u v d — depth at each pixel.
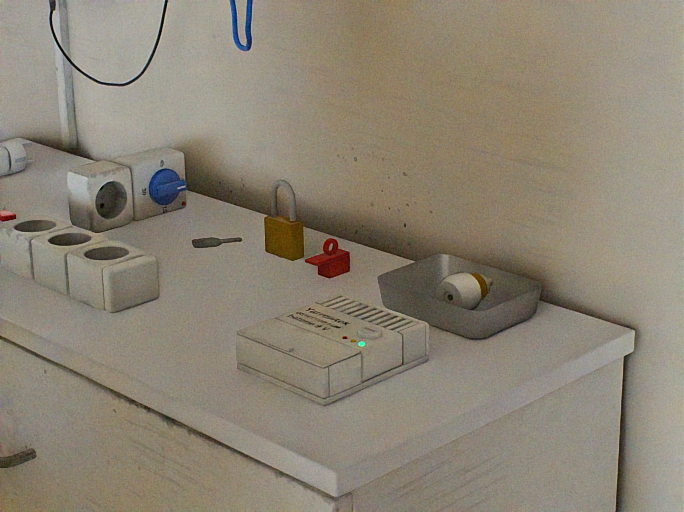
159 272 1.370
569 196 1.260
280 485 1.058
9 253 1.370
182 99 1.613
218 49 1.548
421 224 1.396
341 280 1.344
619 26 1.181
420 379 1.136
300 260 1.396
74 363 1.204
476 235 1.349
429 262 1.311
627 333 1.217
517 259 1.320
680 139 1.166
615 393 1.243
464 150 1.334
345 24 1.403
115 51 1.680
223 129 1.575
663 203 1.192
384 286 1.255
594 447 1.239
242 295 1.311
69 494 1.281
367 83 1.402
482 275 1.264
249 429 1.058
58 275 1.317
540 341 1.203
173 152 1.532
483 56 1.290
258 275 1.359
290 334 1.139
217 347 1.201
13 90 1.857
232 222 1.508
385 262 1.388
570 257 1.276
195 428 1.101
